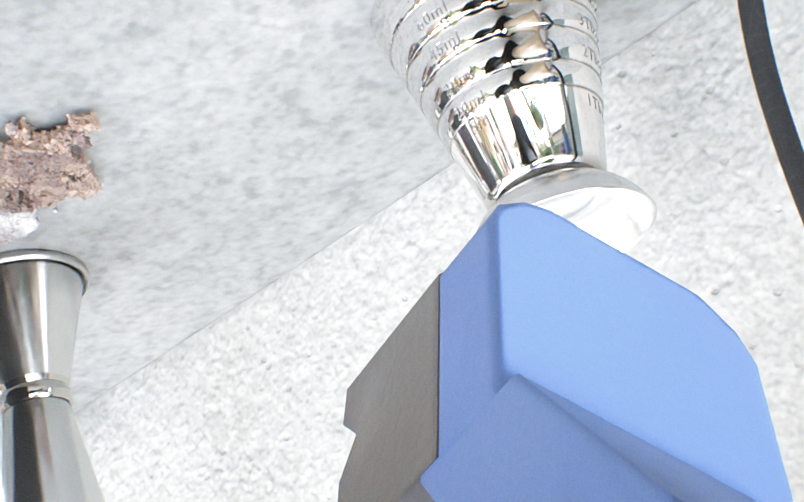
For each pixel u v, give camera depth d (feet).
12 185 1.527
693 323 0.295
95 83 1.461
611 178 1.332
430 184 1.782
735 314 1.515
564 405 0.227
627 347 0.275
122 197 1.640
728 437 0.273
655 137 1.609
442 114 1.412
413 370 0.278
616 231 1.433
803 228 1.489
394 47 1.449
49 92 1.456
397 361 0.288
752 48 1.290
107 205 1.646
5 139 1.503
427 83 1.419
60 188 1.549
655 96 1.618
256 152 1.628
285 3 1.427
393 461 0.267
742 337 1.506
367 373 0.299
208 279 1.838
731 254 1.530
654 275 0.301
